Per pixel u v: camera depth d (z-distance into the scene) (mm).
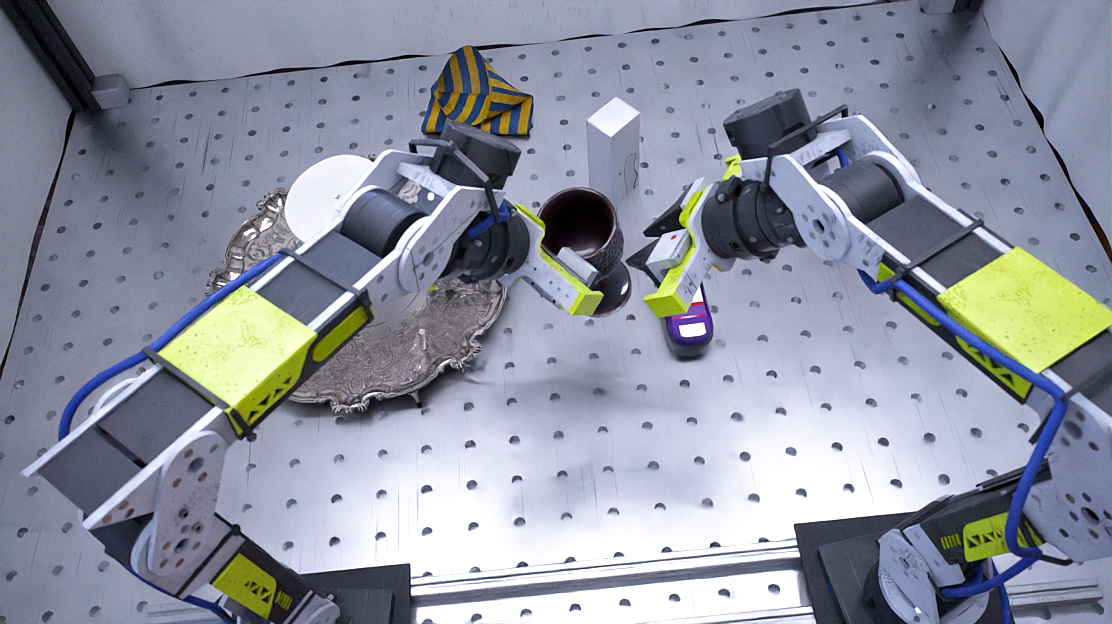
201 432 532
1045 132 1236
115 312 1211
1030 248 1141
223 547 614
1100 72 1111
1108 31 1082
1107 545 539
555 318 1139
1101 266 1119
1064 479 544
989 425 1018
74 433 532
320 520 1017
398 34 1392
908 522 786
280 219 1234
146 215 1285
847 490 1002
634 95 1339
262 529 1017
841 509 979
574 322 1133
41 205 1303
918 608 804
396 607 932
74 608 985
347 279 608
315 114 1369
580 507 1002
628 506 999
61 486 511
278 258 623
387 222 629
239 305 590
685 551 946
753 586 942
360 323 611
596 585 955
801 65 1346
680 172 1252
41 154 1312
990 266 572
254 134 1369
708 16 1413
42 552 1023
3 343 1172
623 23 1397
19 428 1112
